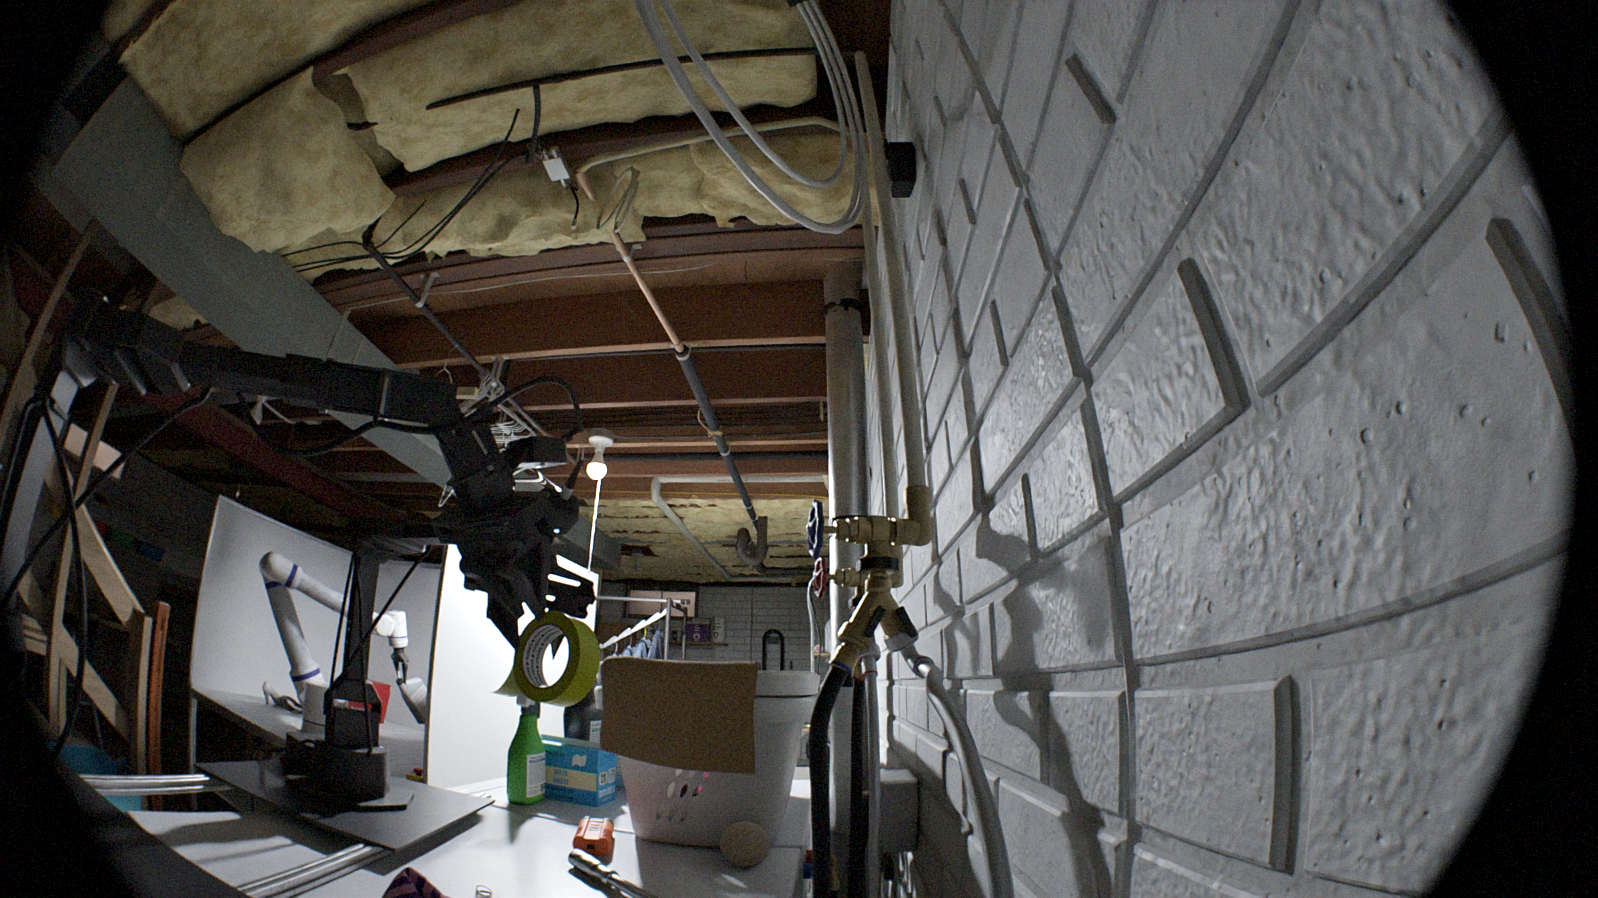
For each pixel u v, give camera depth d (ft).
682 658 11.554
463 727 5.703
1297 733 0.351
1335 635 0.330
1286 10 0.286
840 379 4.946
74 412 7.458
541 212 4.087
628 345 6.100
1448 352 0.206
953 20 1.459
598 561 13.520
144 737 3.127
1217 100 0.436
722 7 2.712
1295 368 0.406
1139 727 0.649
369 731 2.076
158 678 3.612
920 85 2.125
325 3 2.123
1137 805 0.604
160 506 10.757
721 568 16.714
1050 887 0.818
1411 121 0.191
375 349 5.874
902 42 2.370
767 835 2.313
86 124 1.527
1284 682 0.385
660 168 4.057
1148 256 0.658
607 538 13.706
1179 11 0.447
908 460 1.932
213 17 1.859
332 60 2.562
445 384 1.399
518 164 3.746
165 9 1.534
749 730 2.553
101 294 0.683
